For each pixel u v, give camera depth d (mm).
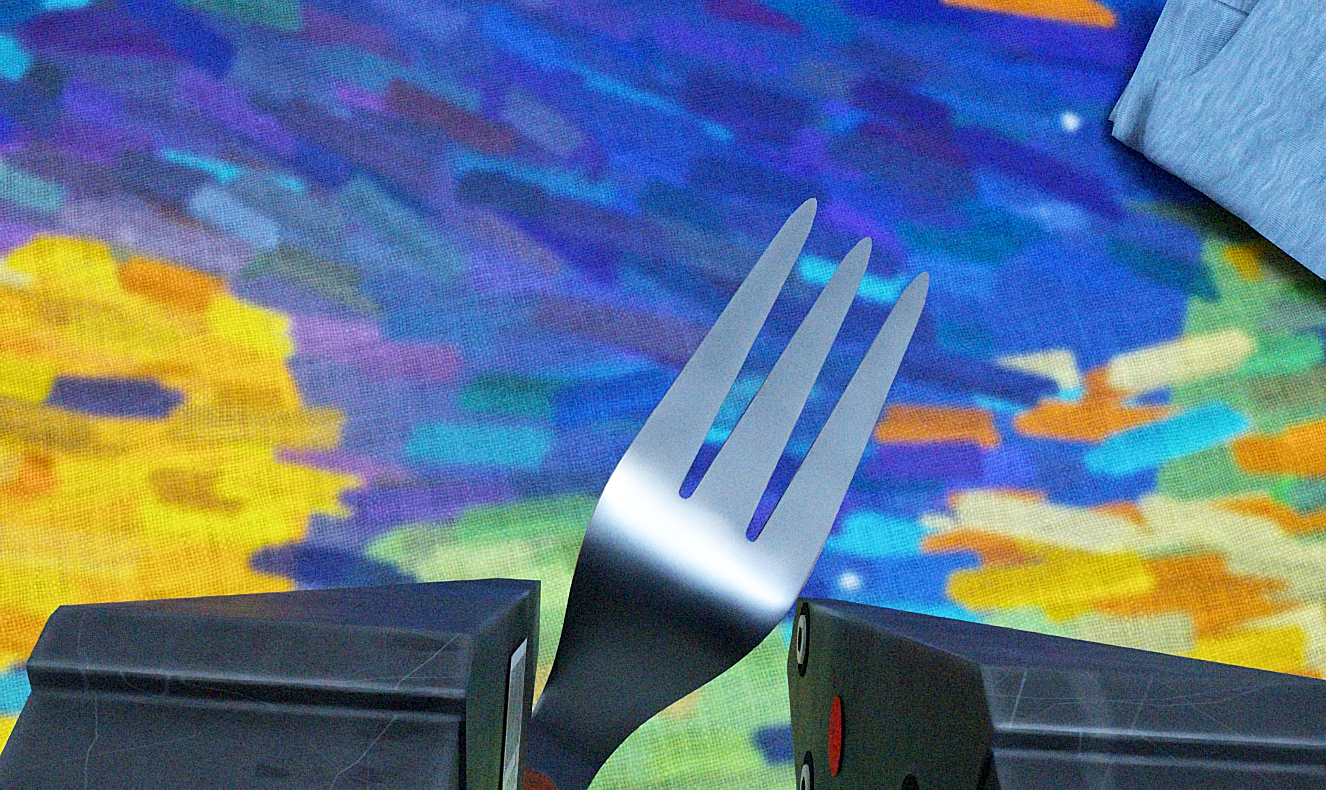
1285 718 89
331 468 332
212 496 329
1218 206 358
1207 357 347
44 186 350
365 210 350
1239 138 341
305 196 351
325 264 346
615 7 369
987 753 88
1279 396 344
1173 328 348
